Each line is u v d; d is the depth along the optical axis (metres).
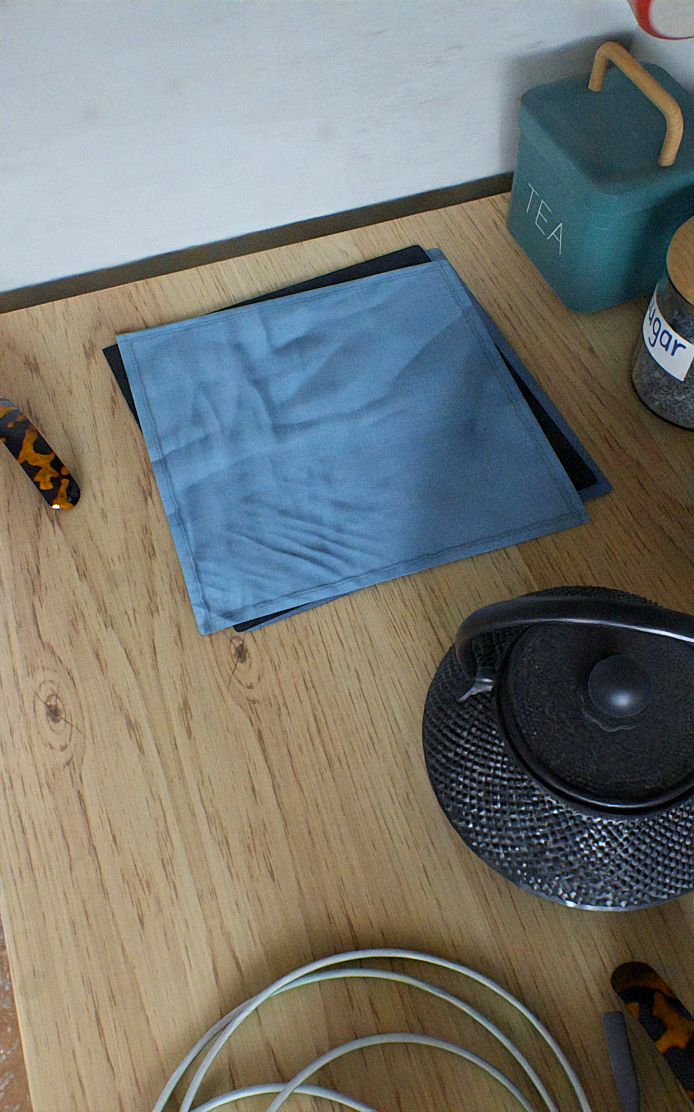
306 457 0.555
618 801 0.368
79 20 0.517
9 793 0.454
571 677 0.397
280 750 0.466
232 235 0.672
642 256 0.592
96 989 0.410
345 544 0.524
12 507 0.540
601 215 0.551
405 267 0.638
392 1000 0.408
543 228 0.611
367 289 0.627
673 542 0.529
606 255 0.577
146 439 0.562
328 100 0.610
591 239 0.568
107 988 0.410
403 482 0.546
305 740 0.468
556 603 0.337
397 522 0.532
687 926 0.424
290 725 0.472
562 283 0.613
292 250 0.652
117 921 0.424
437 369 0.591
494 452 0.558
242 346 0.601
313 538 0.526
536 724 0.386
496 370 0.591
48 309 0.621
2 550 0.525
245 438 0.562
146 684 0.484
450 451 0.558
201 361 0.594
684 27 0.362
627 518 0.538
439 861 0.438
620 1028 0.395
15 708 0.477
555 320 0.618
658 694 0.394
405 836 0.444
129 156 0.594
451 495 0.542
